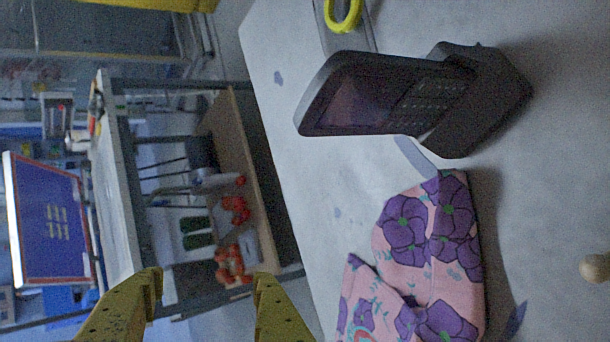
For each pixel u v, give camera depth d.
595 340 0.262
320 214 0.506
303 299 2.249
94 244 2.261
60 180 2.076
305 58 0.502
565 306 0.277
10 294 5.695
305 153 0.520
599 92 0.249
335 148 0.470
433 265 0.334
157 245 4.813
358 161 0.440
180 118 3.691
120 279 1.928
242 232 2.301
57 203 1.997
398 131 0.300
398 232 0.381
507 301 0.312
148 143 2.669
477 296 0.315
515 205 0.301
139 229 1.754
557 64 0.268
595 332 0.262
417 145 0.372
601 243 0.255
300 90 0.517
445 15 0.335
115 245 1.950
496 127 0.302
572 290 0.272
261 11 0.579
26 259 1.686
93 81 1.958
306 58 0.500
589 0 0.248
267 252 2.077
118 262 1.925
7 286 5.711
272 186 2.417
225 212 2.466
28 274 1.671
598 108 0.250
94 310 0.112
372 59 0.224
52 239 1.882
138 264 1.667
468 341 0.316
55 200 1.989
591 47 0.250
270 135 0.589
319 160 0.497
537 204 0.287
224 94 2.333
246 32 0.621
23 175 1.820
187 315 2.524
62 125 2.690
